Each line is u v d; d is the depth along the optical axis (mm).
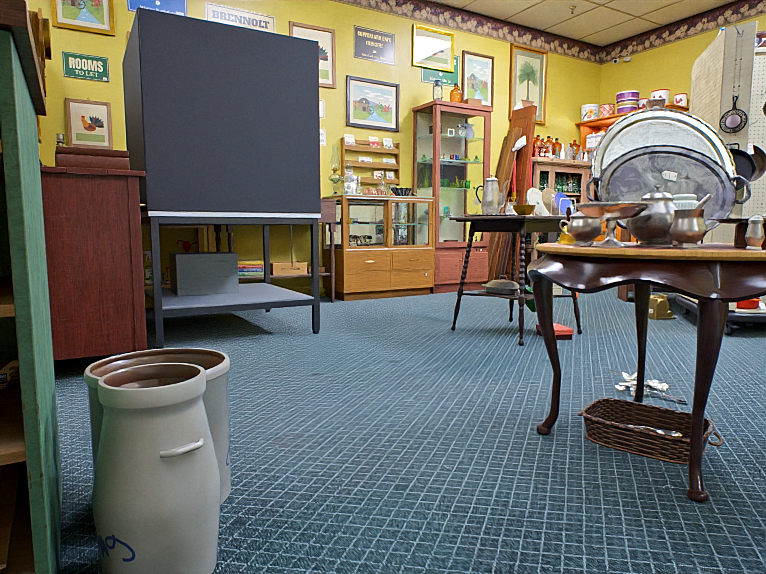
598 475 1393
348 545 1086
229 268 3422
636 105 6086
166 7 4173
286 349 2848
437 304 4532
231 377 2312
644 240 1466
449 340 3074
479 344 2967
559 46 6381
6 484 1089
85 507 1234
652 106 4466
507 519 1182
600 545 1085
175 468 902
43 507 779
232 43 2847
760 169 3376
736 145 3096
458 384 2206
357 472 1411
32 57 821
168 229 4335
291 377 2312
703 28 5686
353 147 5047
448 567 1015
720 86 3143
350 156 5108
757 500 1264
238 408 1913
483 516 1195
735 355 2707
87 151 2207
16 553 896
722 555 1052
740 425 1745
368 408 1913
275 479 1372
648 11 5679
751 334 3243
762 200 3529
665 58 6062
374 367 2477
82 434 1672
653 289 4133
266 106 2969
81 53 3916
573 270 1386
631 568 1012
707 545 1085
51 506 896
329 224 4561
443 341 3047
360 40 5045
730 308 3180
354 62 5038
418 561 1033
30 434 763
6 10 687
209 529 962
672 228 1302
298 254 4930
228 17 4417
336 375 2343
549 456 1509
